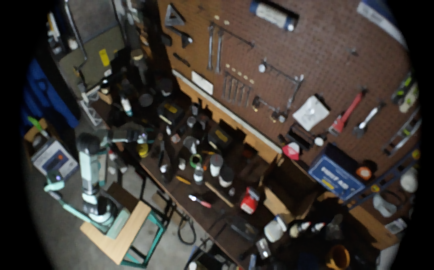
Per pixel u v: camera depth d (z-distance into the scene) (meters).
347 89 0.814
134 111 1.709
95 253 1.856
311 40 0.805
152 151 1.511
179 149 1.545
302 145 1.135
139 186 2.310
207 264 1.540
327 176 1.071
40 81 1.825
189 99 1.824
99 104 1.718
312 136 1.104
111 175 2.343
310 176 1.268
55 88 3.046
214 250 2.018
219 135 1.530
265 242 1.230
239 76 1.224
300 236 1.267
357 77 0.775
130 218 1.404
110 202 1.168
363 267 1.134
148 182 2.349
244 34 1.021
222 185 1.417
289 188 1.389
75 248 1.844
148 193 2.276
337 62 0.781
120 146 2.099
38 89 1.916
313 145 1.137
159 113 1.656
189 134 1.631
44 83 1.888
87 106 1.993
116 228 1.219
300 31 0.815
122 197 1.480
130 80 1.894
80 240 1.897
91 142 0.910
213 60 1.299
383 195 0.963
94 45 1.753
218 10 1.037
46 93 1.965
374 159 0.898
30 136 1.862
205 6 1.078
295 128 1.112
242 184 1.436
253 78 1.157
